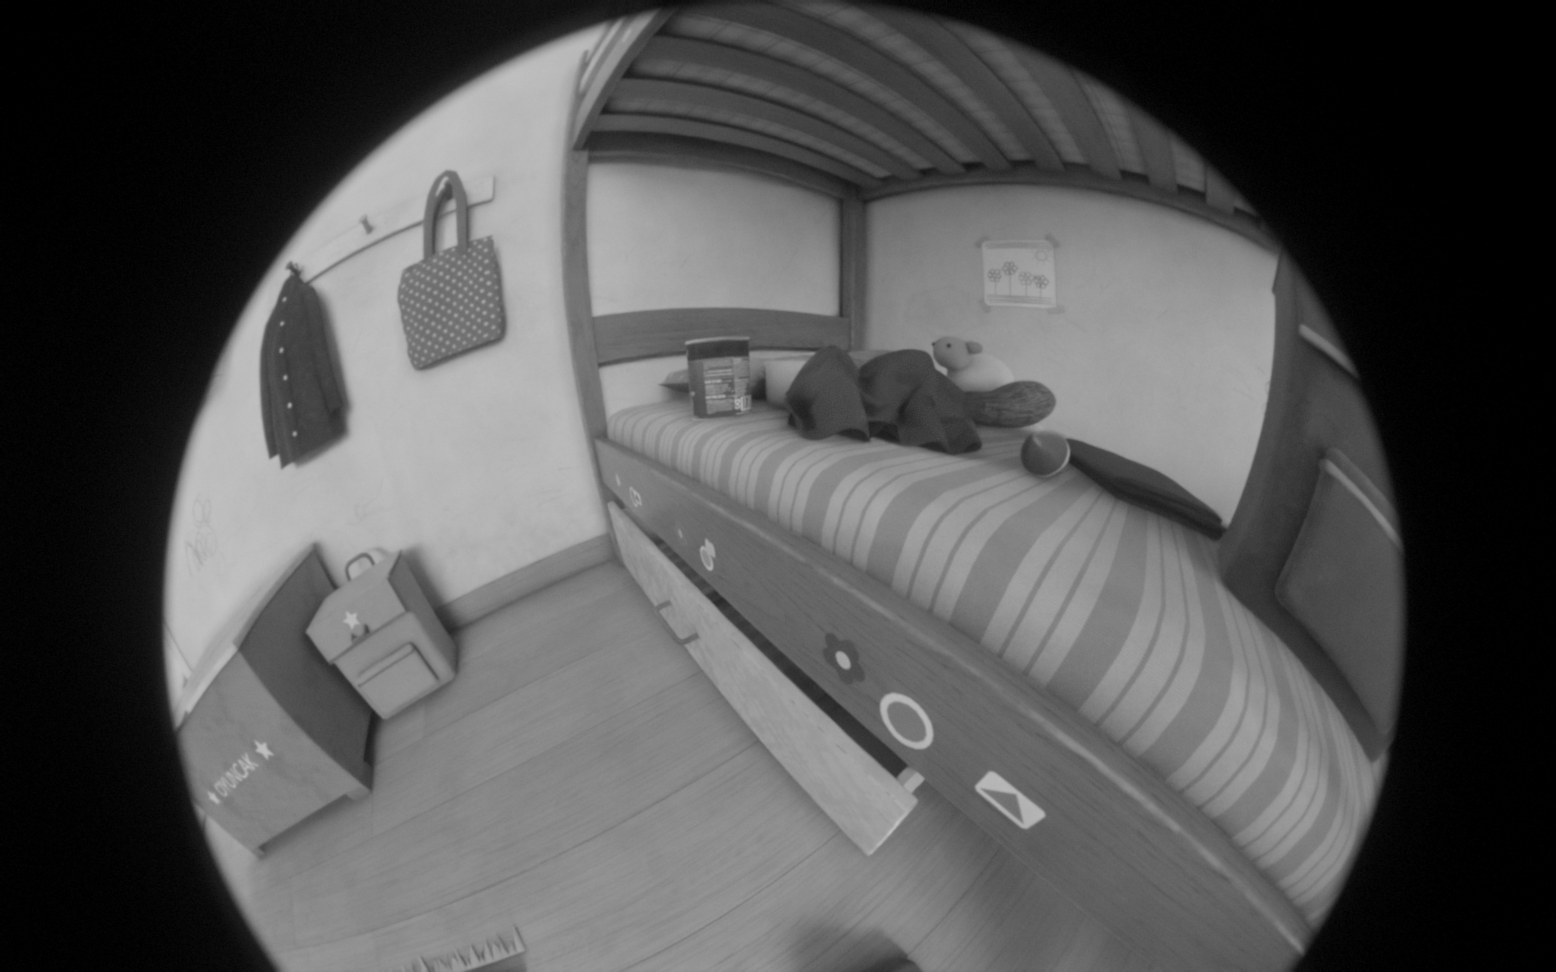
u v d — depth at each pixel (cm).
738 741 55.3
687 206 51.9
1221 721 8.1
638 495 55.2
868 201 65.4
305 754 22.1
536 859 36.9
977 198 44.0
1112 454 30.7
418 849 31.7
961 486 22.7
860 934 32.3
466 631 75.2
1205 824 7.5
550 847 38.8
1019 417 45.3
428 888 27.3
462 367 47.3
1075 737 13.2
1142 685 11.7
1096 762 12.1
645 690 63.0
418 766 43.8
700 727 57.2
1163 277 24.0
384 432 40.8
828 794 39.0
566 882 35.2
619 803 45.9
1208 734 8.6
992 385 54.7
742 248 68.2
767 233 68.0
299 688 24.0
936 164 37.7
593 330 58.4
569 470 79.4
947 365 53.9
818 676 30.7
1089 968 20.8
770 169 48.5
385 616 44.0
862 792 31.5
